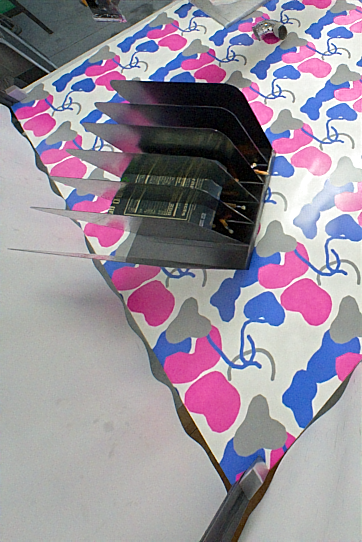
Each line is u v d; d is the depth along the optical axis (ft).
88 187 1.188
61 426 0.896
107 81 2.281
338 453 0.803
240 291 1.488
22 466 0.742
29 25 6.992
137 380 1.257
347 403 1.050
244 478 1.096
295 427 1.222
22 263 1.242
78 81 2.307
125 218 1.045
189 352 1.380
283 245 1.579
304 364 1.322
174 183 1.324
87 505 0.801
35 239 1.393
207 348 1.382
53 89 2.287
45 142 2.045
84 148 1.993
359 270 1.489
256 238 1.609
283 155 1.842
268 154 1.764
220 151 1.317
